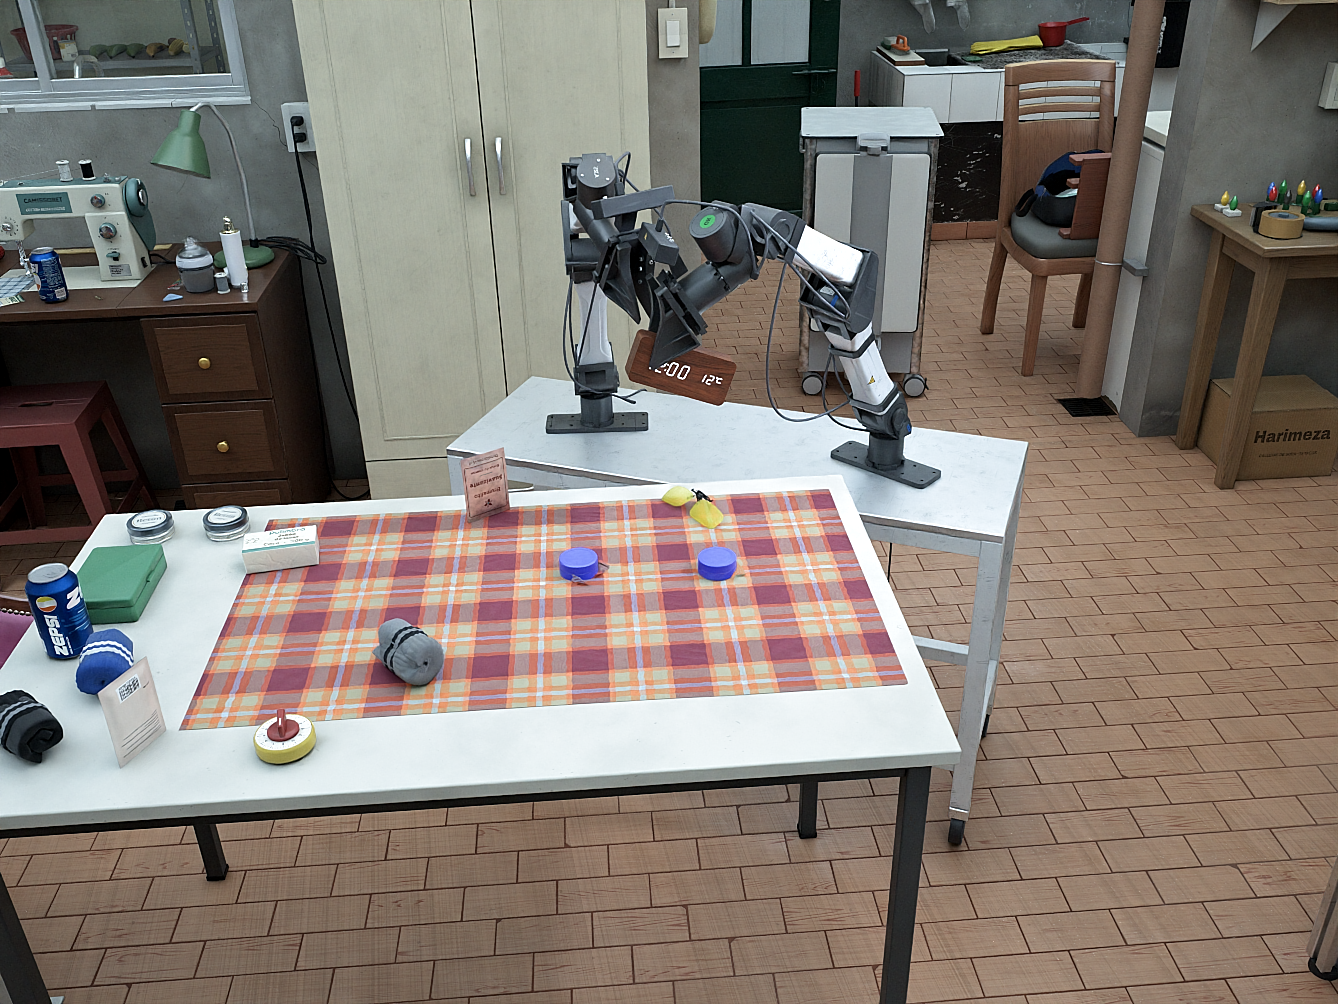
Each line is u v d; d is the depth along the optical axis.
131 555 1.759
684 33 3.129
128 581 1.697
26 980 1.507
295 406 3.190
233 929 2.172
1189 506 3.443
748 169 5.542
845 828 2.360
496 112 2.816
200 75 3.159
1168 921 2.143
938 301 4.974
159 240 3.309
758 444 2.291
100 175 3.215
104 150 3.184
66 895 2.250
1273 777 2.460
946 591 3.084
